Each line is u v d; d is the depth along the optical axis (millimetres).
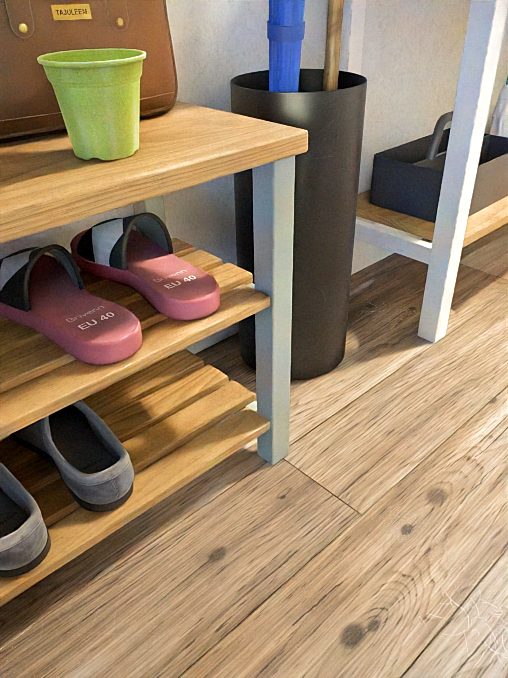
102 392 883
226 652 635
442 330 1132
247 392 877
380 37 1149
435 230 1031
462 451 885
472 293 1294
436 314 1099
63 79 495
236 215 948
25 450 781
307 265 915
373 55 1155
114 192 495
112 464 736
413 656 628
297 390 1016
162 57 651
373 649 635
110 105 511
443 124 1106
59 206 466
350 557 732
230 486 834
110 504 684
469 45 867
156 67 650
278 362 771
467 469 854
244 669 620
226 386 890
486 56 856
